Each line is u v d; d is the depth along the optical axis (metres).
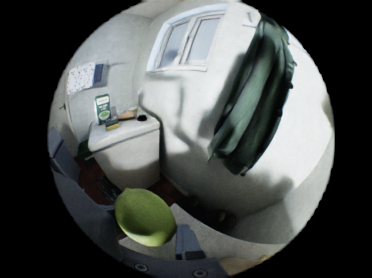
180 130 0.578
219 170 0.477
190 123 0.506
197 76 0.374
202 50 0.389
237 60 0.224
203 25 0.235
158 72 0.539
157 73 0.549
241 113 0.157
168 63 0.601
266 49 0.057
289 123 0.174
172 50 0.513
